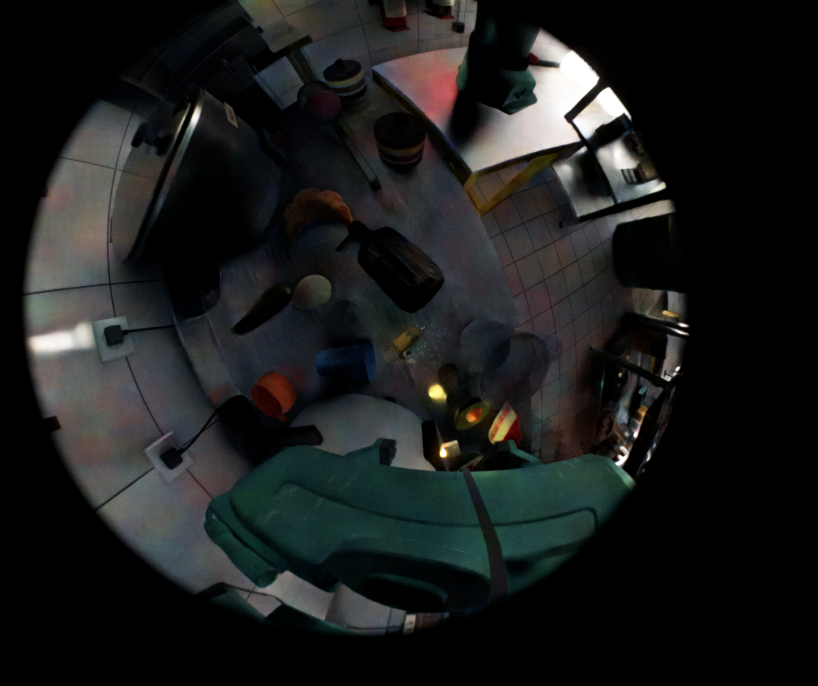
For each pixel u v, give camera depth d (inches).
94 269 7.21
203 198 7.81
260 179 11.02
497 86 6.63
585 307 33.57
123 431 6.14
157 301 13.54
